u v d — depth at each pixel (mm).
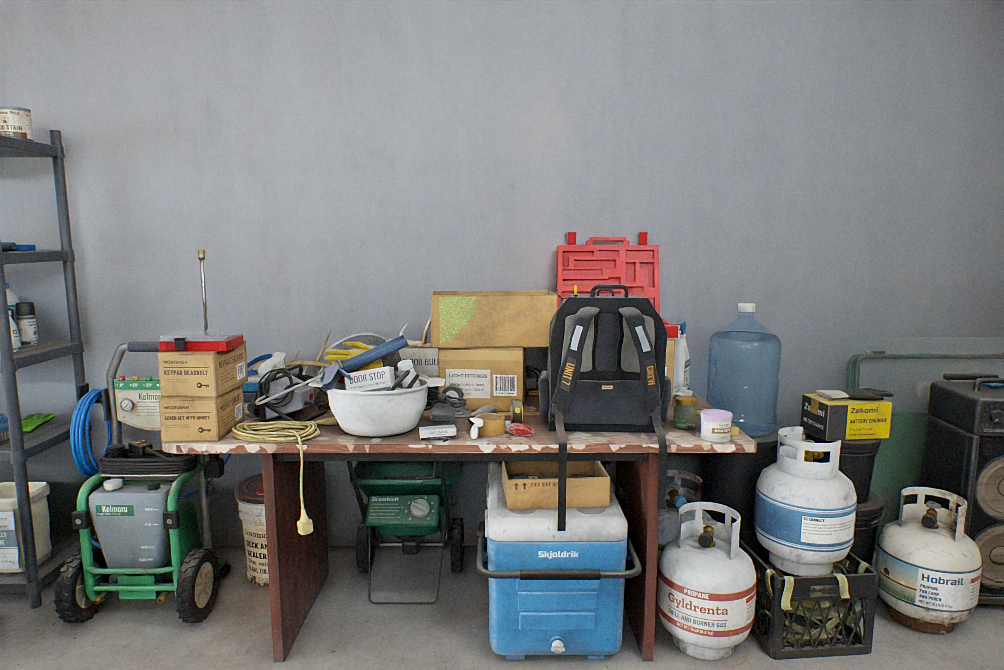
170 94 2643
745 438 2050
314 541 2490
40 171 2687
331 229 2727
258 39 2612
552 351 2086
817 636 2187
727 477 2543
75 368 2698
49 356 2517
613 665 2125
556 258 2748
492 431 2068
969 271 2762
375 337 2769
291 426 2105
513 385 2335
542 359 2813
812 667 2115
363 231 2728
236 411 2166
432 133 2670
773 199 2714
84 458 2381
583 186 2704
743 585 2081
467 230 2729
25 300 2767
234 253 2740
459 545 2626
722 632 2077
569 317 2052
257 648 2212
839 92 2651
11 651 2196
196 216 2717
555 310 2321
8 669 2105
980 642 2245
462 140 2674
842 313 2787
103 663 2135
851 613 2417
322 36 2612
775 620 2133
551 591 2074
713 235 2736
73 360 2695
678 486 2477
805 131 2673
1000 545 2409
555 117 2662
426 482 2480
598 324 2056
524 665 2125
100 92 2641
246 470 2884
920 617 2261
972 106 2661
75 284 2666
